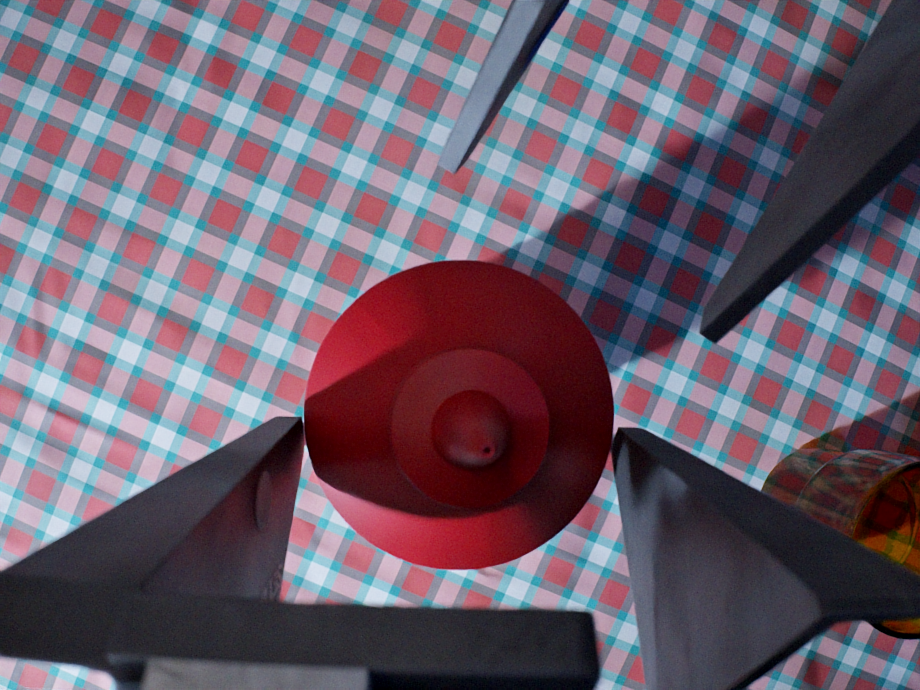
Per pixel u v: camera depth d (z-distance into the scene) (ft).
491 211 1.169
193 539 0.307
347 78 1.149
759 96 1.195
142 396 1.138
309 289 1.152
